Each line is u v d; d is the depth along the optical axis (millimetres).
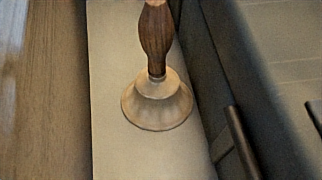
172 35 181
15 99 151
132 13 372
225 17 171
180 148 269
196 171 258
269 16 153
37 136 174
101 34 351
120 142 273
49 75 216
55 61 239
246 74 152
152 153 267
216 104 218
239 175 189
